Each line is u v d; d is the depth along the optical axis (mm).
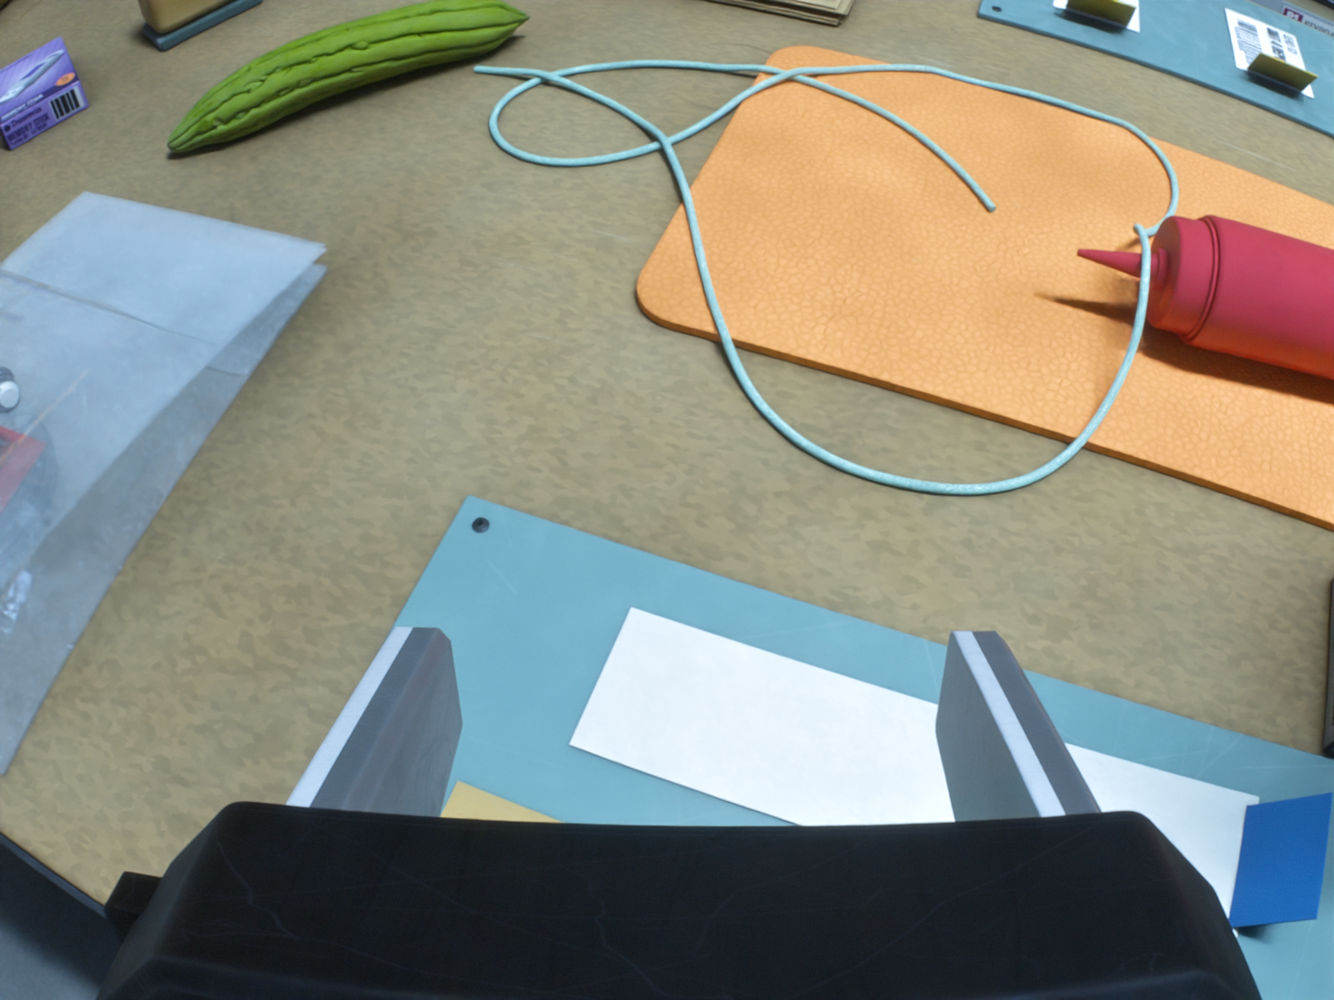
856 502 339
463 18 472
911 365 368
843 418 360
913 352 372
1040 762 117
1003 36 519
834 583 322
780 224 413
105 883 261
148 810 276
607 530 334
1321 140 481
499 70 487
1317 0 1368
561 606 313
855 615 315
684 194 419
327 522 336
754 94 469
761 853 89
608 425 359
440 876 86
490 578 319
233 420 362
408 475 347
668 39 508
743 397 366
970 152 445
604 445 354
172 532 334
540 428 358
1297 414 356
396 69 475
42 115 482
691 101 473
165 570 325
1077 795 110
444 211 427
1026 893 82
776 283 393
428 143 457
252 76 444
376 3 544
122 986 77
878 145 446
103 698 297
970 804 138
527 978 76
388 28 460
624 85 482
